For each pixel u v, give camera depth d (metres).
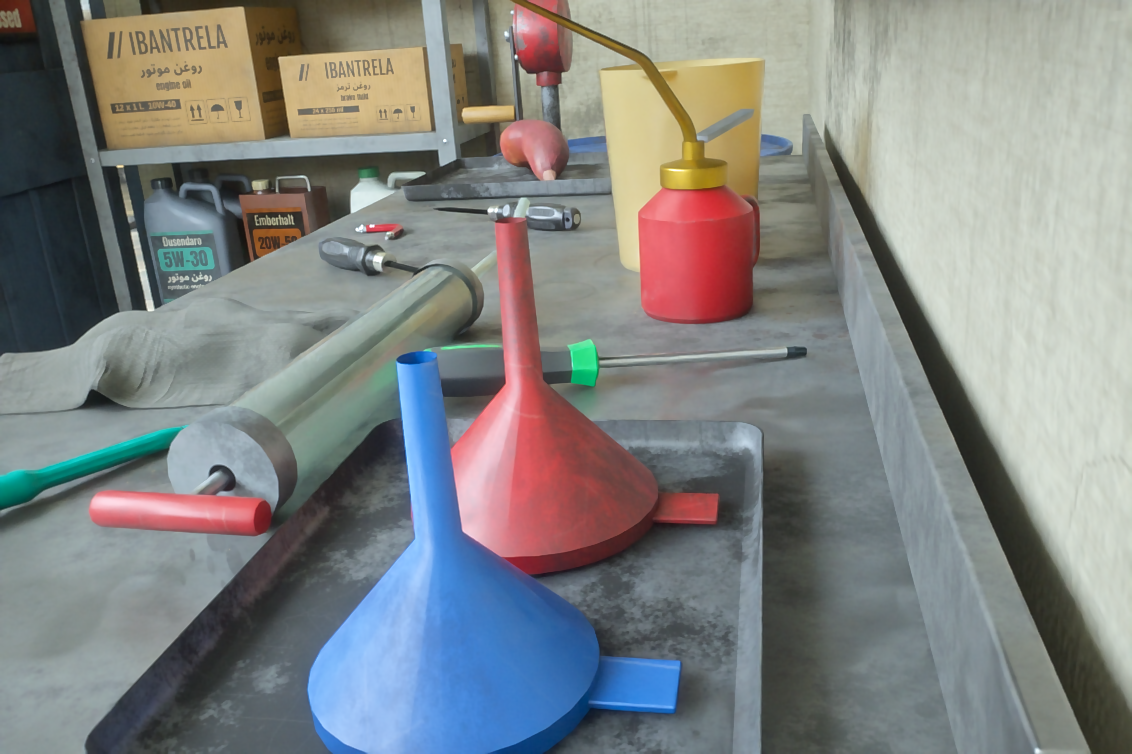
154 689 0.320
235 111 1.985
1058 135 0.298
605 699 0.302
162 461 0.527
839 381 0.571
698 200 0.677
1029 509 0.331
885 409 0.452
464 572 0.297
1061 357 0.295
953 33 0.464
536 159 1.344
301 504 0.426
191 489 0.443
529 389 0.406
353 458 0.477
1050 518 0.306
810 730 0.296
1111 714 0.251
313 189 2.107
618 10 2.060
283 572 0.399
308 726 0.309
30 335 2.070
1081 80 0.276
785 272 0.817
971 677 0.262
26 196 2.069
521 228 0.386
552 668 0.297
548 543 0.381
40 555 0.435
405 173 2.056
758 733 0.271
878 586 0.367
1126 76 0.241
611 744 0.292
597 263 0.893
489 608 0.295
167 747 0.304
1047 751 0.200
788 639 0.340
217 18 1.925
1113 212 0.251
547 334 0.697
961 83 0.446
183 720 0.316
